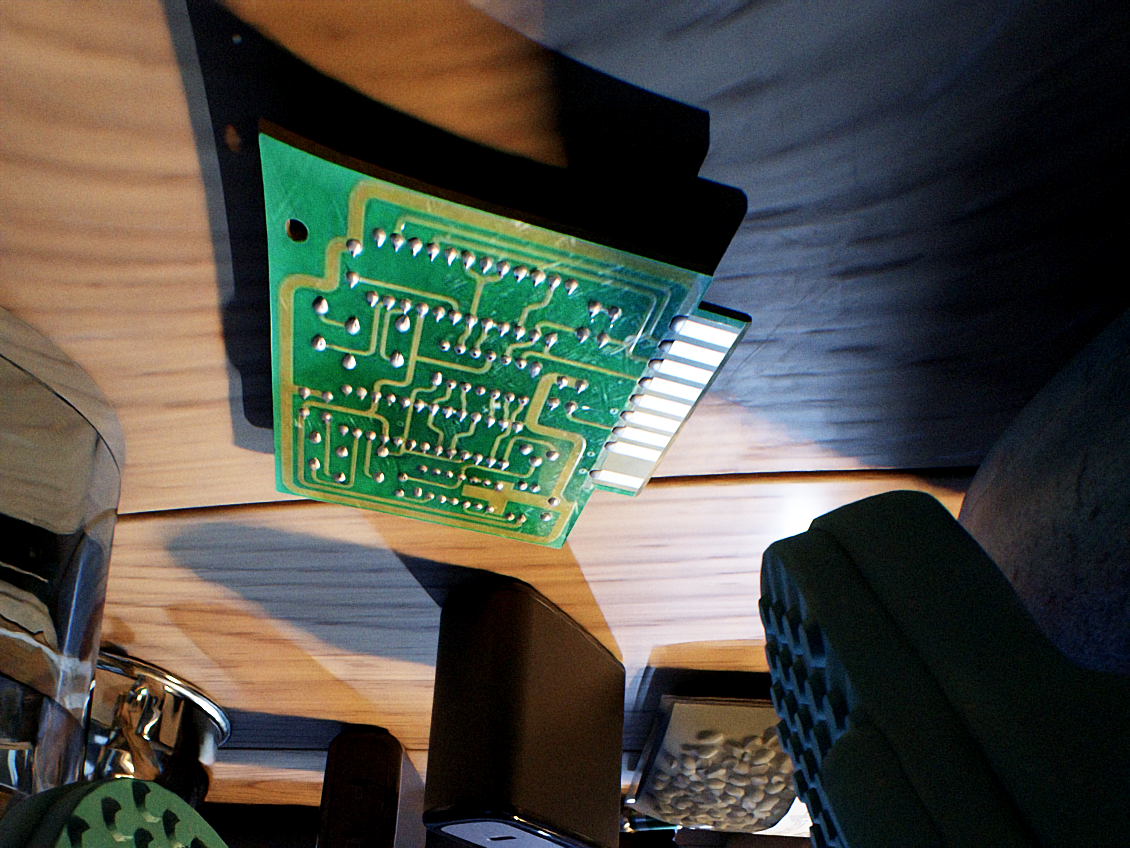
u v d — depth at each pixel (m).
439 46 0.095
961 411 0.137
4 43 0.104
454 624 0.207
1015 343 0.125
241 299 0.126
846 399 0.137
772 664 0.060
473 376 0.129
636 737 0.302
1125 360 0.092
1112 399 0.091
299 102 0.100
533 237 0.104
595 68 0.095
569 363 0.125
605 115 0.099
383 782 0.306
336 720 0.308
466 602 0.206
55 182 0.114
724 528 0.176
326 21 0.095
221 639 0.248
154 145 0.107
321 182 0.100
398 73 0.097
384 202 0.101
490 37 0.094
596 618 0.218
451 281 0.112
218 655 0.260
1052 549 0.093
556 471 0.150
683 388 0.128
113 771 0.264
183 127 0.105
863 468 0.154
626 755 0.322
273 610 0.228
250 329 0.132
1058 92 0.102
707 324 0.115
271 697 0.291
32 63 0.104
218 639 0.249
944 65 0.098
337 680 0.271
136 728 0.254
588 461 0.147
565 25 0.093
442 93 0.098
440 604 0.217
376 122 0.101
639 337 0.119
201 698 0.290
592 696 0.222
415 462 0.151
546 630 0.206
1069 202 0.110
